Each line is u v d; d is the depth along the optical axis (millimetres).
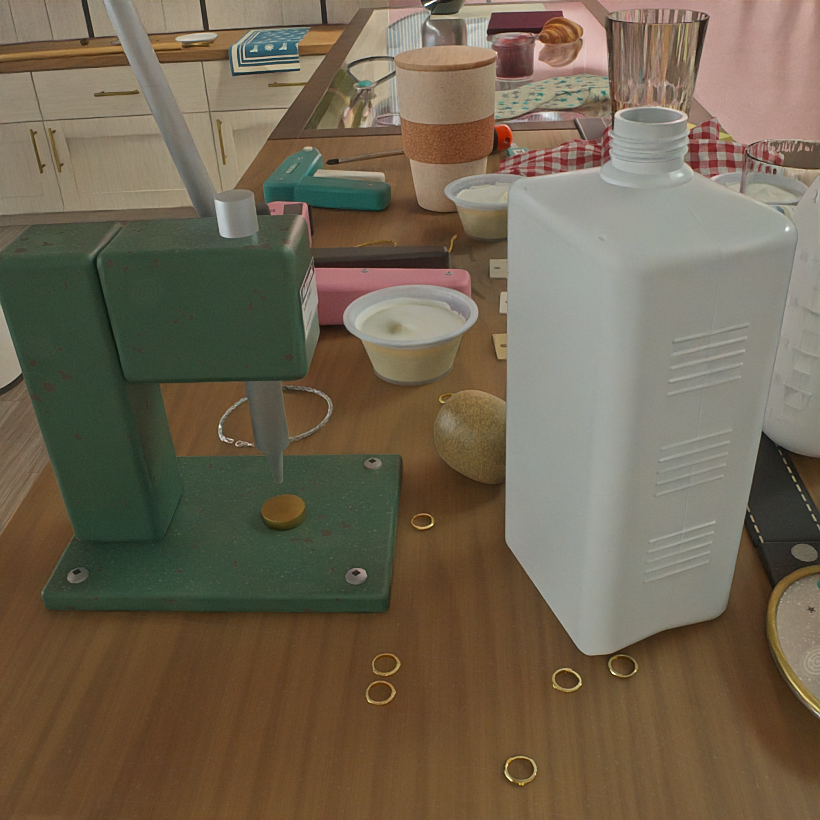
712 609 367
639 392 293
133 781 324
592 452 313
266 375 367
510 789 314
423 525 443
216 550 416
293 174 873
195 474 469
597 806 307
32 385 375
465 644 375
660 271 271
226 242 346
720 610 370
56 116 3269
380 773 323
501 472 450
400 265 666
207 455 505
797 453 467
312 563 405
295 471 467
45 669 373
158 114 361
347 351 603
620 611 347
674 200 289
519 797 311
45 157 3356
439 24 3457
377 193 826
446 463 487
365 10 2019
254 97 3202
